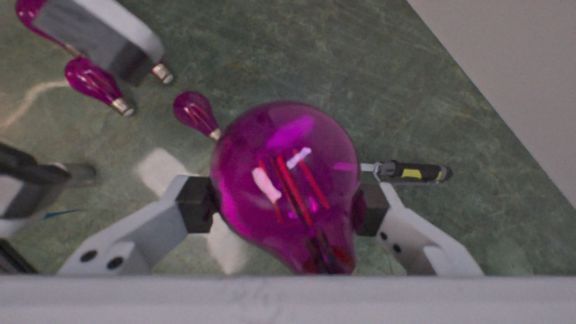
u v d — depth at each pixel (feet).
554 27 1.024
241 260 1.289
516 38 1.157
